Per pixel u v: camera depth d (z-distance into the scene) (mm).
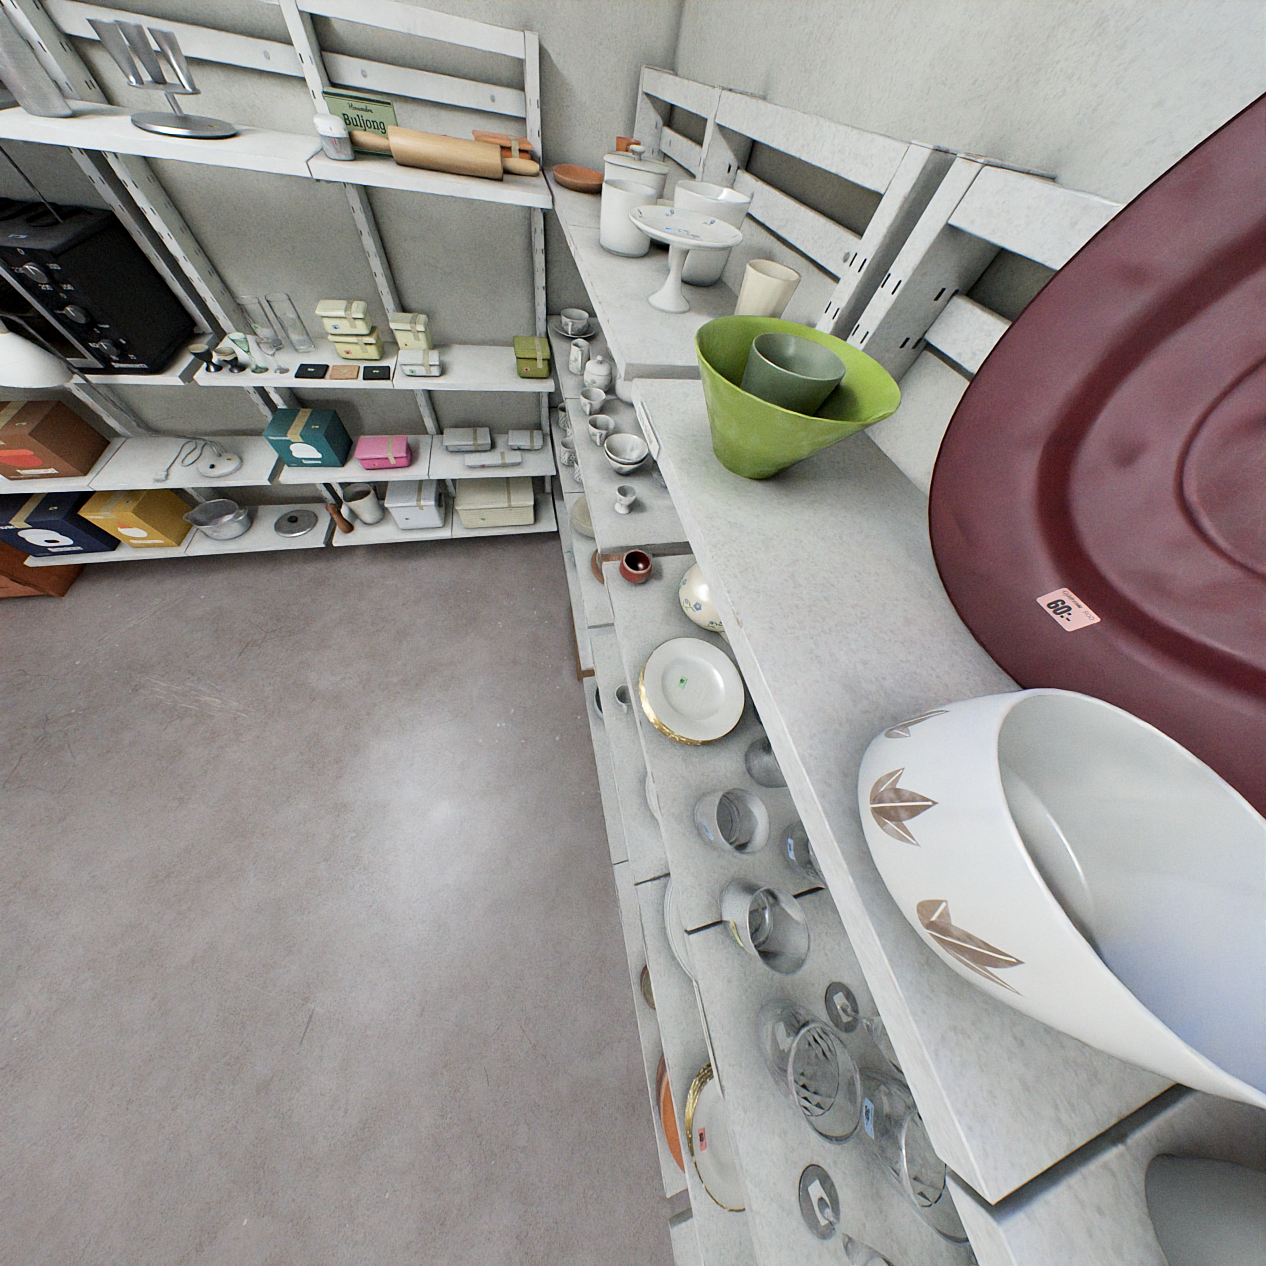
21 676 1448
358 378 1166
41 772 1294
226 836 1264
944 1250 352
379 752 1464
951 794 148
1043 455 260
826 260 564
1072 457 254
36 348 860
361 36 873
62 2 763
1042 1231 133
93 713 1411
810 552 315
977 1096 149
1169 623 219
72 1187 877
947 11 404
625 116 1057
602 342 1341
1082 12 314
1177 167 208
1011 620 268
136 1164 904
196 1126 944
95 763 1328
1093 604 238
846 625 276
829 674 250
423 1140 977
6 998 1016
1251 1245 117
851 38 512
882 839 174
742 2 715
